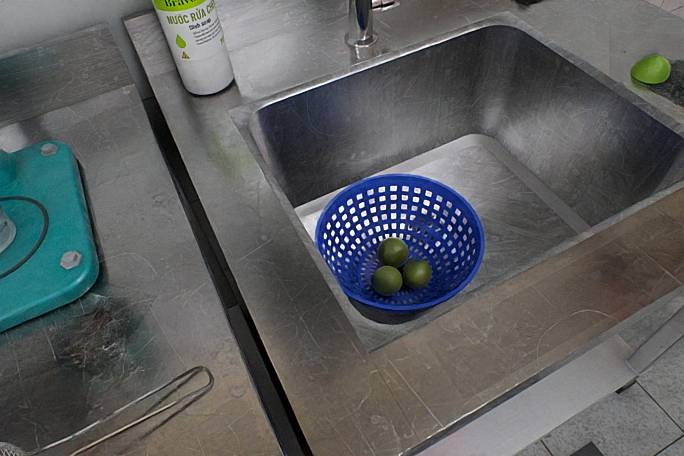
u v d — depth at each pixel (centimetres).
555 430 111.5
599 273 45.5
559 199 80.2
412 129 83.6
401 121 80.9
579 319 42.8
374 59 70.0
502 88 82.6
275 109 67.1
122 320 45.8
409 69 73.6
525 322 43.0
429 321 43.7
